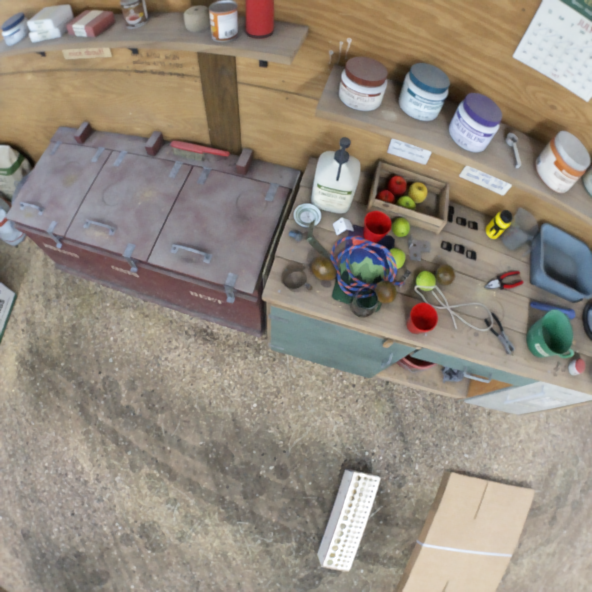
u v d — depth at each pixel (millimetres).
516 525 1813
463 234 1487
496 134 1041
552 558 1797
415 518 1935
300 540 1880
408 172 1456
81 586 1650
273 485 1978
